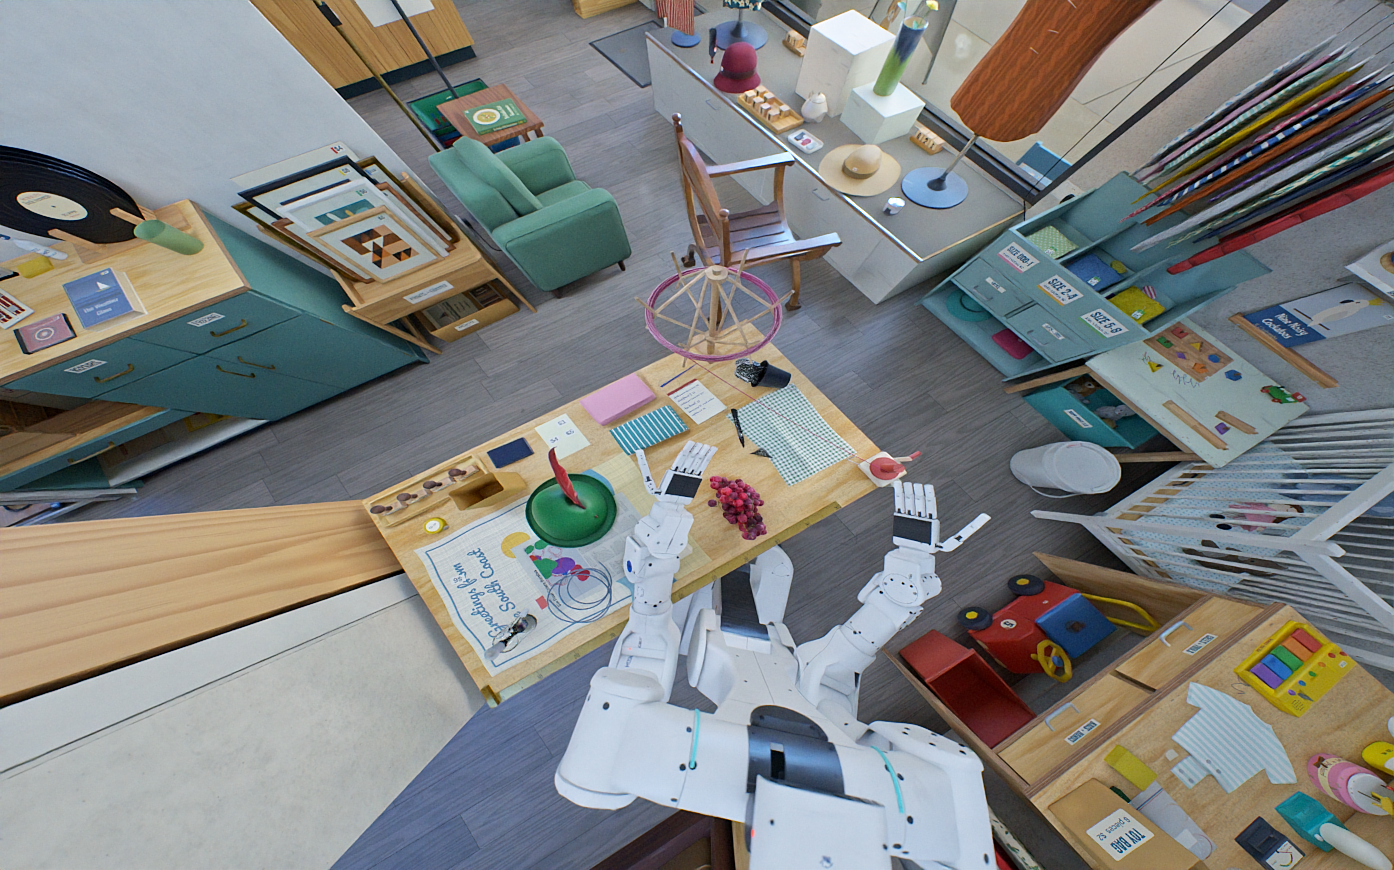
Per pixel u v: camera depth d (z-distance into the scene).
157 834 0.431
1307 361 1.417
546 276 1.846
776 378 0.996
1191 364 1.517
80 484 1.653
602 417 0.994
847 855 0.322
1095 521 1.542
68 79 0.960
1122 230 1.497
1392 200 1.078
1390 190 1.071
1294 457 1.601
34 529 0.519
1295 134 1.126
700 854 1.320
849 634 0.736
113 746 0.448
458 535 0.950
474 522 0.959
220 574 0.652
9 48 0.885
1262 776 0.914
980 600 1.736
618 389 1.016
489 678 0.868
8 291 1.169
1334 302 1.271
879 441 1.934
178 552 0.627
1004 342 1.974
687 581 0.928
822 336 2.092
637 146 2.447
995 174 1.828
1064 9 1.075
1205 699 0.952
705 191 1.279
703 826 1.395
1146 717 0.944
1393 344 1.247
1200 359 1.523
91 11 0.892
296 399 1.770
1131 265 1.615
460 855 1.471
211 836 0.459
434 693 0.806
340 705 0.657
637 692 0.487
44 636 0.464
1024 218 1.797
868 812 0.343
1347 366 1.357
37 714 0.423
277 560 0.742
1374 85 0.880
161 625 0.551
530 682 0.865
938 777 0.452
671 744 0.433
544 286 1.915
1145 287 1.595
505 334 2.076
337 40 2.238
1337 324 1.294
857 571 1.765
